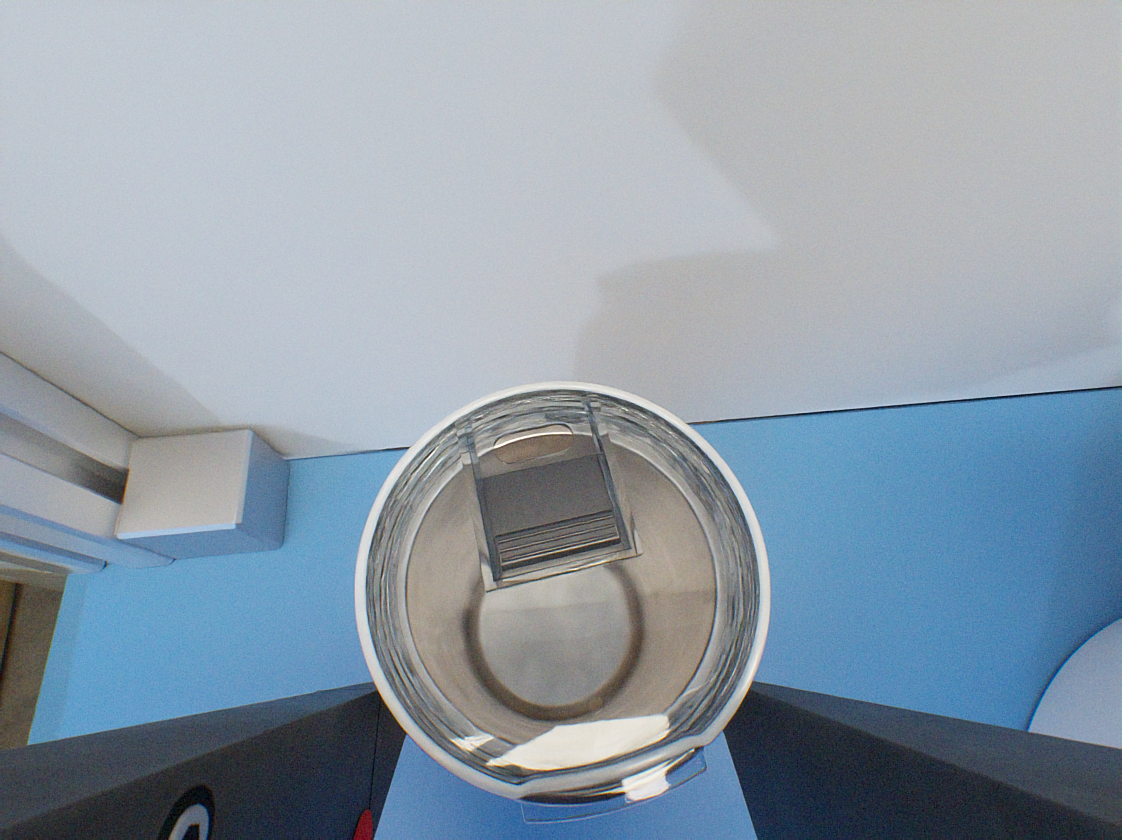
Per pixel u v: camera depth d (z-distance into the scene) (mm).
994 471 243
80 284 135
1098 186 140
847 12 95
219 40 89
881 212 140
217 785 54
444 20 90
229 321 153
